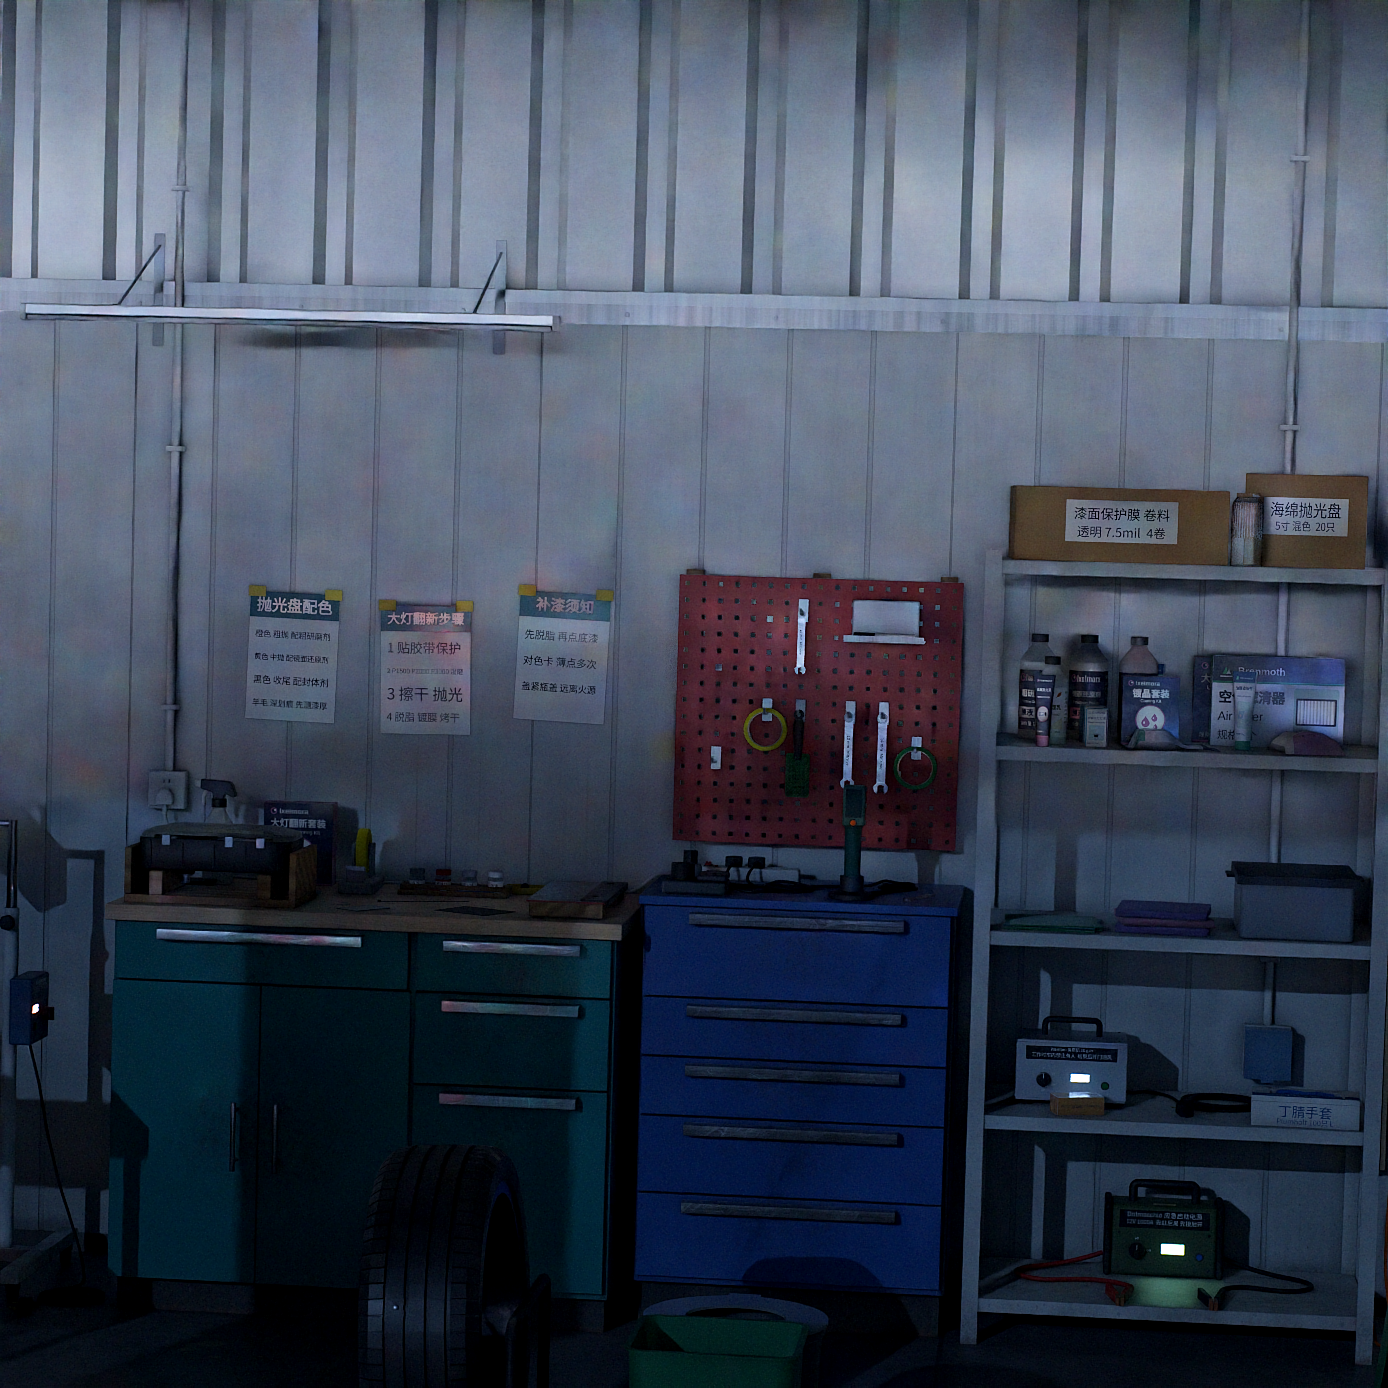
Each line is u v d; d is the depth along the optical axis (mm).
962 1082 8247
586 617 8280
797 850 8259
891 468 8192
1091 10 8200
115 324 8363
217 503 8359
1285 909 7727
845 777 8137
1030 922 7825
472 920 7721
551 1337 7755
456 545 8310
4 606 8424
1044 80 8191
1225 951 7708
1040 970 8215
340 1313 7871
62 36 8422
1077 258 8223
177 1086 7823
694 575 8204
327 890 8175
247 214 8401
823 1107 7799
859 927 7737
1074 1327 7988
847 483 8205
